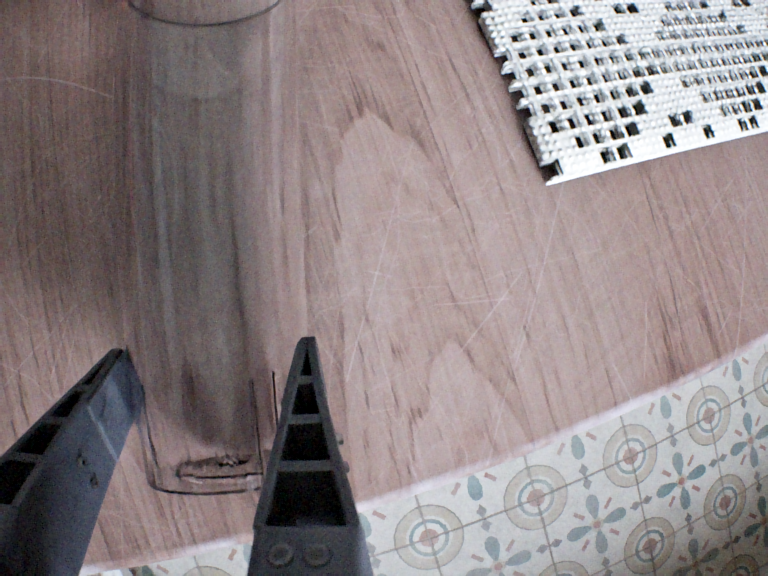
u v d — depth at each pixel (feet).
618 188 0.661
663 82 0.666
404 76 0.659
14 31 0.631
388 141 0.645
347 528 0.285
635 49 0.671
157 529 0.563
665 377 0.633
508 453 0.608
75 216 0.604
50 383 0.575
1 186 0.600
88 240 0.601
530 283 0.635
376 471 0.593
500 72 0.670
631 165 0.668
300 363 0.439
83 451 0.398
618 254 0.649
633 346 0.635
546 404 0.617
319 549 0.272
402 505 2.987
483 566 2.968
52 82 0.624
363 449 0.595
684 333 0.643
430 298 0.623
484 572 2.963
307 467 0.333
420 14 0.674
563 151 0.637
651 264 0.651
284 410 0.386
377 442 0.597
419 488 0.596
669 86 0.666
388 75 0.657
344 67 0.655
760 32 0.706
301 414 0.415
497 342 0.622
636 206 0.660
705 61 0.708
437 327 0.619
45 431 0.390
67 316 0.587
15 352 0.575
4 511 0.296
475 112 0.659
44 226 0.599
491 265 0.634
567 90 0.650
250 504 0.577
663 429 3.162
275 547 0.274
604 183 0.661
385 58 0.660
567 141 0.640
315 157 0.636
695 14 0.707
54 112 0.619
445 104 0.658
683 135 0.657
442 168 0.646
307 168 0.633
